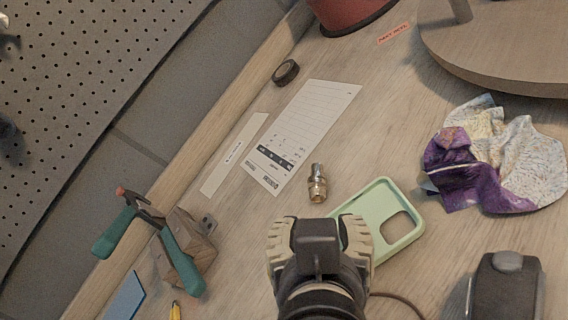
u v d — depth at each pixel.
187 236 0.418
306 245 0.148
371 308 0.252
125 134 0.570
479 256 0.220
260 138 0.555
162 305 0.454
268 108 0.605
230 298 0.368
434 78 0.356
